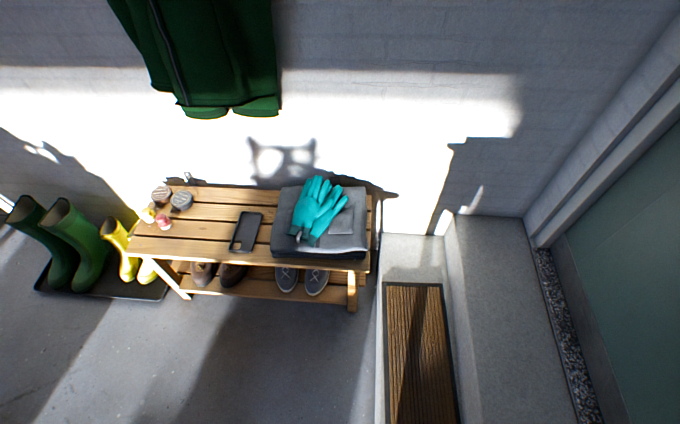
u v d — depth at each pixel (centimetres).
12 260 170.2
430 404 111.7
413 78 89.3
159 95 101.3
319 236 110.3
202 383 134.6
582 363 100.9
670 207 75.1
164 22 71.1
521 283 118.0
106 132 116.2
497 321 110.8
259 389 132.7
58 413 130.1
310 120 104.3
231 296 155.3
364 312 149.0
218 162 124.0
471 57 83.0
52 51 92.1
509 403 97.2
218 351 141.5
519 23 75.5
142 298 155.2
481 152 108.3
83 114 110.2
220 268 139.9
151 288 158.0
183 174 130.9
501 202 127.8
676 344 72.0
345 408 127.9
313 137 109.9
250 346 142.3
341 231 110.8
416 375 117.1
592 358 97.1
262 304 152.7
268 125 107.4
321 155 116.3
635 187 85.4
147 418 128.1
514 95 90.4
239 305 152.8
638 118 81.4
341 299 136.7
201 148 118.7
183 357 140.6
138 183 139.0
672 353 72.8
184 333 146.3
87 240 152.6
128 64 93.4
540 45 79.0
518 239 128.1
